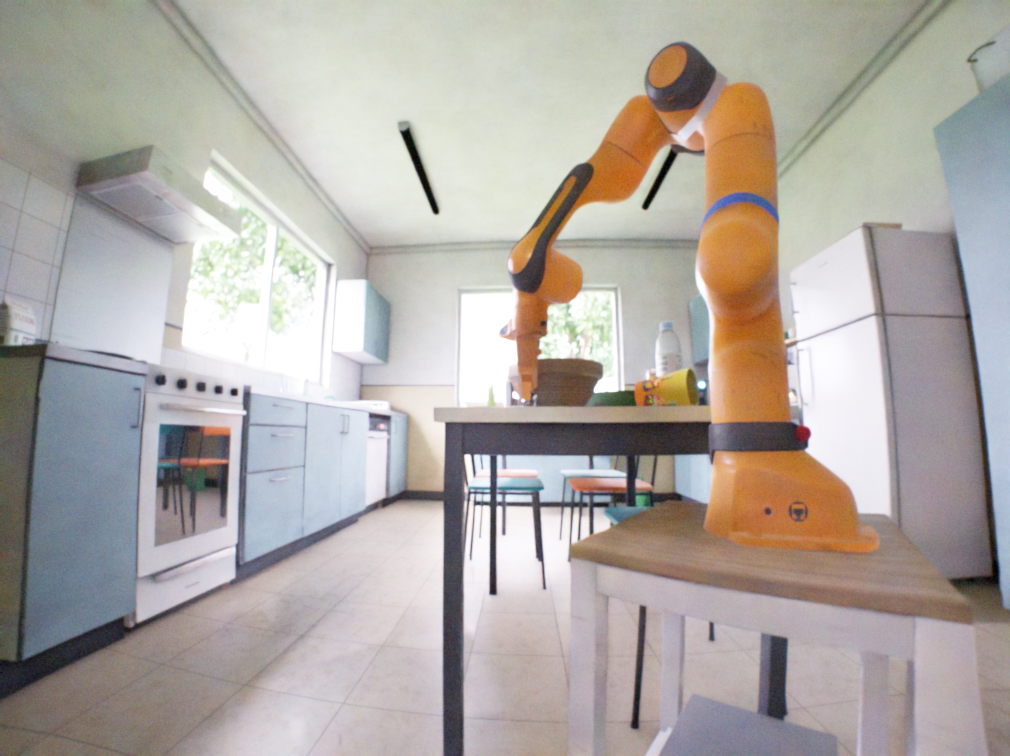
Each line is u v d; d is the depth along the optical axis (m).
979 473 1.478
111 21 1.444
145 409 1.247
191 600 1.478
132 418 1.179
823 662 1.070
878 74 1.979
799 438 0.467
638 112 0.669
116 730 0.747
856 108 2.187
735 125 0.526
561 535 2.756
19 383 0.883
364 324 3.920
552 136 2.927
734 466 0.490
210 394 1.583
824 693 0.926
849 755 0.708
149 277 1.800
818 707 0.876
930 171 1.725
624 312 4.483
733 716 0.578
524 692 1.069
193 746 0.750
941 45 1.600
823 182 2.581
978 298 1.220
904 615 0.264
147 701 0.863
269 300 2.998
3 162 1.111
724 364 0.525
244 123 2.472
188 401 1.453
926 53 1.674
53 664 0.898
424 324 4.652
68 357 0.951
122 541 1.113
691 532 0.523
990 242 1.168
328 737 0.850
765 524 0.455
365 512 3.538
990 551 1.432
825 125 2.462
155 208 1.591
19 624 0.801
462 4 1.915
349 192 3.634
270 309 3.014
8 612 0.805
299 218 3.255
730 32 1.963
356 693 1.034
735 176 0.520
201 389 1.507
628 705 0.991
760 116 0.515
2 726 0.718
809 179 2.733
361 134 2.883
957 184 1.271
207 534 1.527
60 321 1.346
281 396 2.079
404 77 2.384
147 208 1.583
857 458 1.720
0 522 0.838
